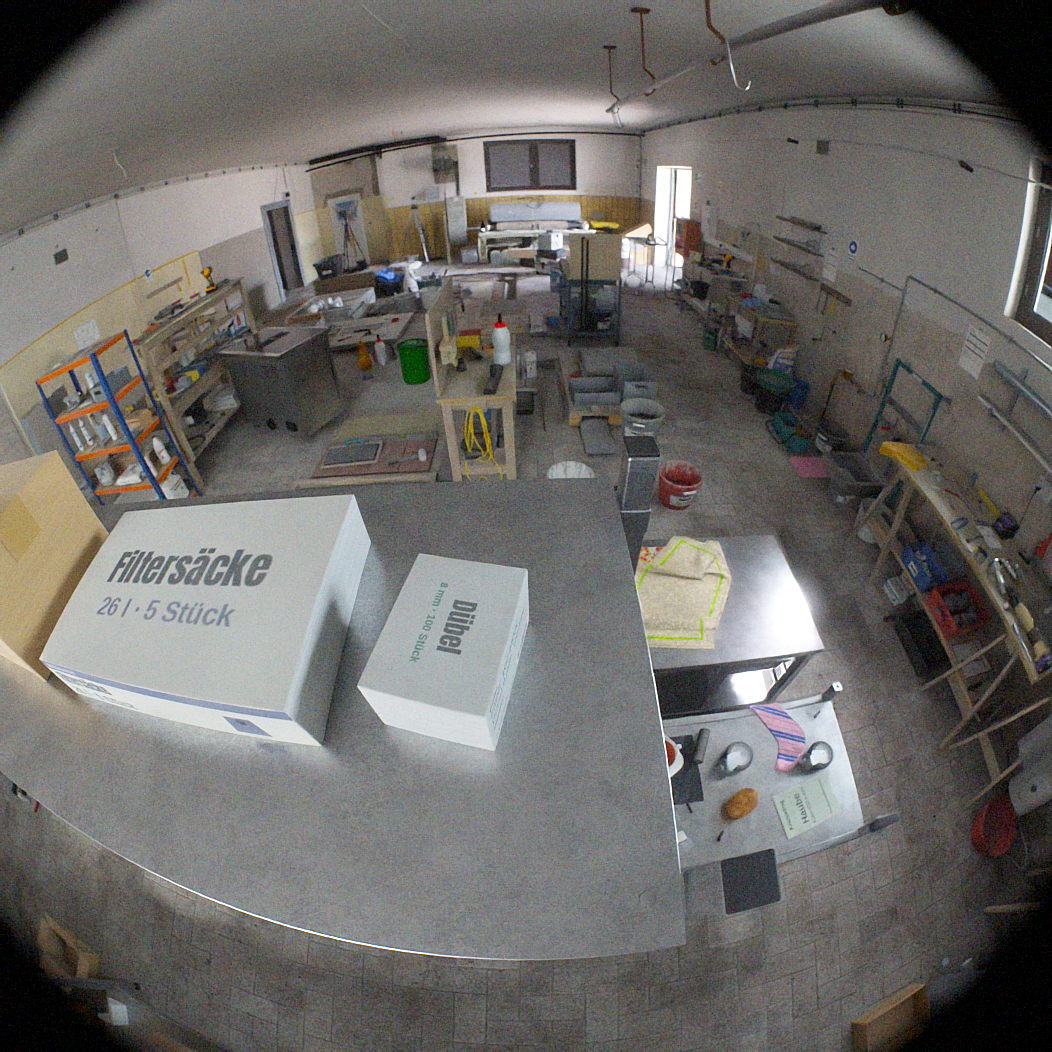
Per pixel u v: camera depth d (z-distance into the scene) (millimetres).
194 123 2238
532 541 410
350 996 1011
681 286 6409
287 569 317
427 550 408
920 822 1232
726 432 3591
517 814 242
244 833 222
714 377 4378
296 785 253
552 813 241
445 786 257
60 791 208
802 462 3219
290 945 1148
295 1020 872
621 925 185
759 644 1472
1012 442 1459
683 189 7300
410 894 204
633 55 2282
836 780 1003
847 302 2909
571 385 3837
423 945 180
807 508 2865
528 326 5564
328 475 3369
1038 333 1126
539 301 6427
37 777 209
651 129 6669
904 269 2111
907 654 1916
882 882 1094
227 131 2986
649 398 3605
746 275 4711
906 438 2501
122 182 2920
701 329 5478
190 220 4906
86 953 708
